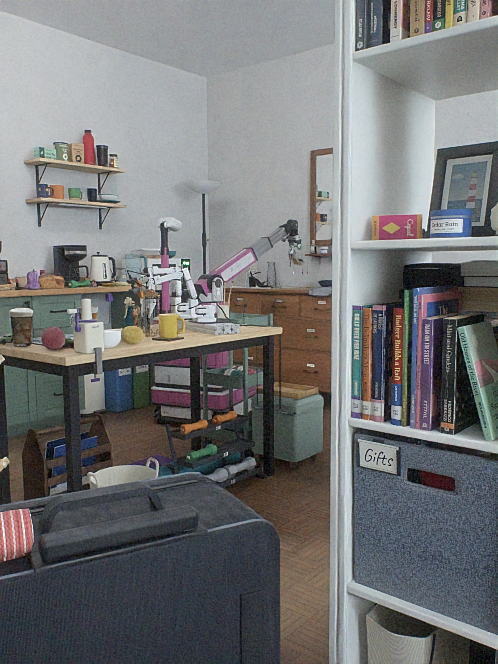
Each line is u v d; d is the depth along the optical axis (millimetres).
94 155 4498
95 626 778
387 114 1274
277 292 4609
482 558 1096
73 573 758
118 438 3735
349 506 1258
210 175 5557
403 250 1330
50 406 3909
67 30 4349
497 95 3922
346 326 1209
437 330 1125
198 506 936
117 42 4590
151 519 815
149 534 810
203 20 4187
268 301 4671
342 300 1209
